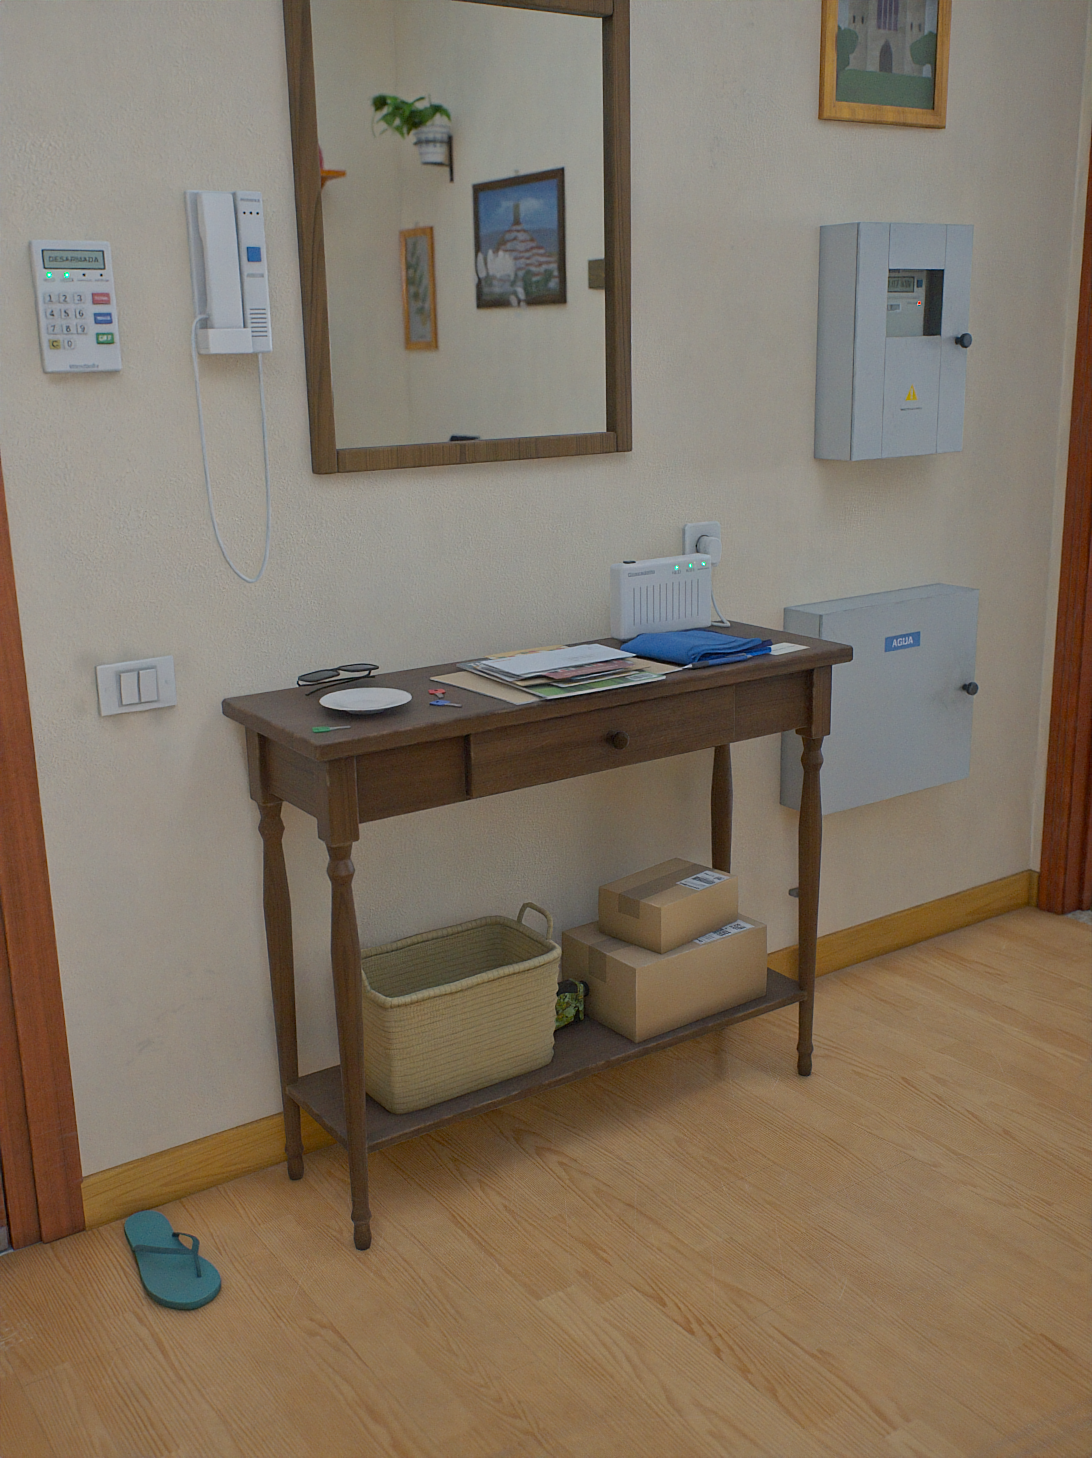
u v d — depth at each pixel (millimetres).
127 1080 2268
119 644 2124
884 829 3139
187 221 2051
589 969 2531
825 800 2865
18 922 2110
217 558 2181
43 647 2064
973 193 2910
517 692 2190
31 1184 2214
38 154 1934
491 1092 2307
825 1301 2060
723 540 2726
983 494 3103
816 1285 2095
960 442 2881
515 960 2465
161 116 2012
